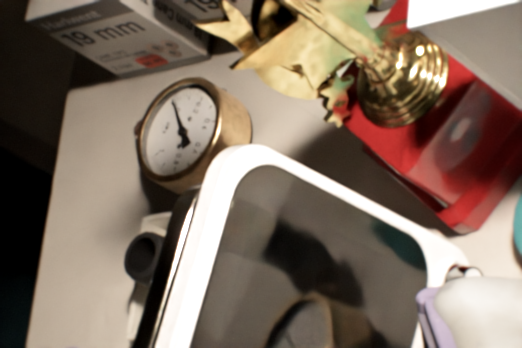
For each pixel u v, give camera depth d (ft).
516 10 1.861
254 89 2.796
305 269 2.082
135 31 2.826
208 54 2.894
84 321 2.859
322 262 2.103
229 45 2.881
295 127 2.696
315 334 2.094
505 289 0.525
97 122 3.045
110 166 2.972
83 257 2.926
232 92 2.830
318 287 2.098
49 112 3.728
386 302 2.184
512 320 0.507
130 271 2.597
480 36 1.934
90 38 2.880
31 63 3.480
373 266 2.168
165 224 2.751
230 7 2.072
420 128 2.256
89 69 3.122
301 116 2.696
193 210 2.090
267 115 2.751
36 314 2.952
